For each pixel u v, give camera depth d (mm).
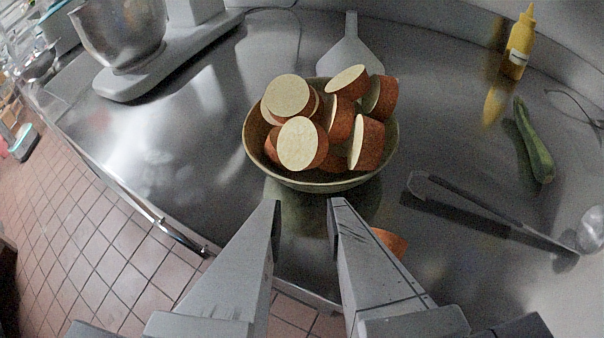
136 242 1246
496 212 235
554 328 154
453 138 336
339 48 397
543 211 247
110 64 439
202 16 583
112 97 460
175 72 523
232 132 378
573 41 342
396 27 576
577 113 356
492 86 411
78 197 1477
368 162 222
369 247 95
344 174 295
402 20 590
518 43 366
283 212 291
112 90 444
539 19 379
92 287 1071
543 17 367
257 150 290
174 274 1132
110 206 1408
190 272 1137
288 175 295
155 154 367
